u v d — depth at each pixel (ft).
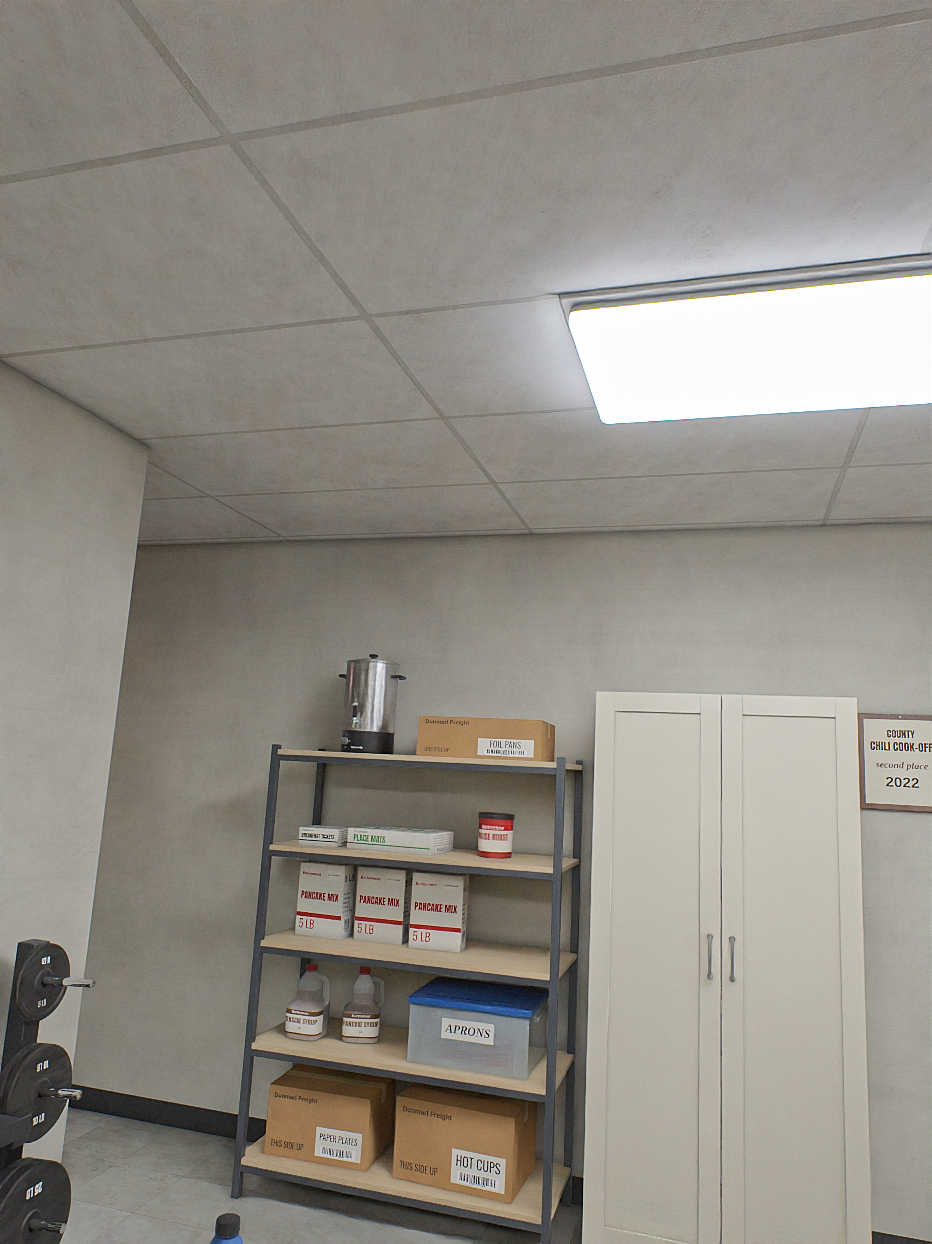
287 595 13.734
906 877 10.606
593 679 12.128
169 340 7.421
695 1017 9.621
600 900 10.107
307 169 5.197
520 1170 10.315
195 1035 12.809
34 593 8.343
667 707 10.297
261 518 12.704
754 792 9.878
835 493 10.366
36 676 8.367
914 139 4.709
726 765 9.991
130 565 9.690
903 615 11.159
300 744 13.198
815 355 6.598
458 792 12.371
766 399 7.388
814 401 7.379
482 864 10.582
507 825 11.199
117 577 9.483
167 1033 12.938
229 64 4.443
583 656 12.227
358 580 13.433
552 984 10.090
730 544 11.941
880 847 10.745
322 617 13.490
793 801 9.747
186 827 13.480
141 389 8.444
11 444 8.075
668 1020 9.692
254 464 10.409
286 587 13.766
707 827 9.926
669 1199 9.364
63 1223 7.331
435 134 4.857
